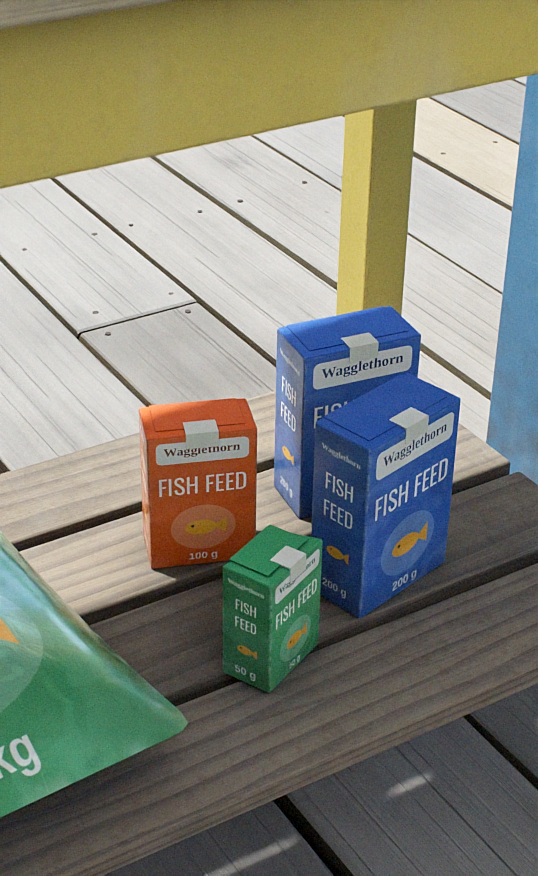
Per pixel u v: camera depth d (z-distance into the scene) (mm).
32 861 918
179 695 1050
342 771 1286
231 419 1114
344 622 1110
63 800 960
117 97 632
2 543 1059
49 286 2030
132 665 1067
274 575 1002
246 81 662
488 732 1330
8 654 942
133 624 1105
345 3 669
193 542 1151
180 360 1869
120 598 1129
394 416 1063
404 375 1113
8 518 1212
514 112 2594
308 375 1143
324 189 2313
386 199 1283
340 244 1334
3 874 909
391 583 1122
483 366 1865
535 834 1229
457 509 1231
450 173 2381
